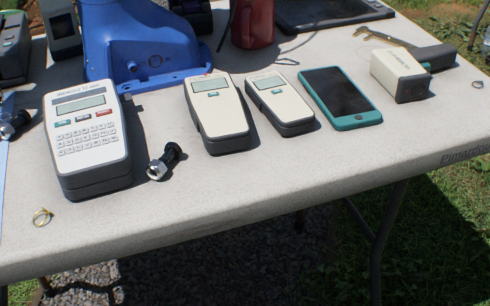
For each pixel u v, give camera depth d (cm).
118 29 68.3
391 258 136.7
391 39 84.5
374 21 91.7
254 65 78.2
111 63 70.0
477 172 164.6
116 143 55.3
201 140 62.8
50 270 50.4
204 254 140.9
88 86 65.9
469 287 126.6
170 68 74.3
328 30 88.4
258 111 67.7
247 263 137.9
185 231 53.6
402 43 83.2
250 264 137.5
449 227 144.8
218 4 99.9
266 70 76.8
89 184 53.2
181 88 73.2
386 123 64.7
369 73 75.5
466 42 247.5
